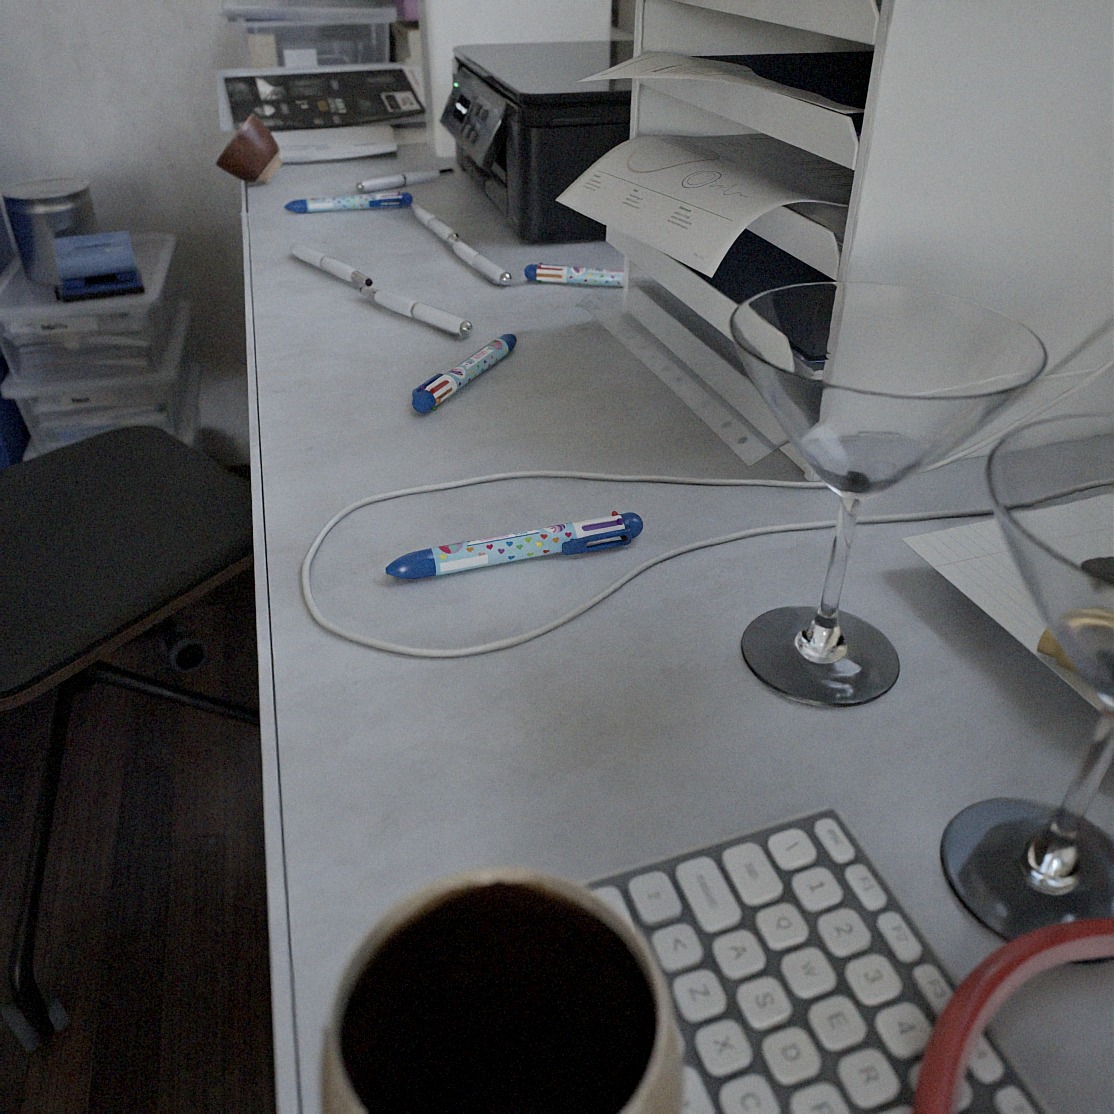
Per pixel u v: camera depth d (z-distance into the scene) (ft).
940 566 1.643
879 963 1.053
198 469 4.068
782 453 2.110
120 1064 3.506
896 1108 0.931
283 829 1.264
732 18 2.457
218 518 3.733
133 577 3.441
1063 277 1.908
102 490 3.942
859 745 1.390
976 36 1.577
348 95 5.057
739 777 1.339
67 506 3.860
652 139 2.402
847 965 1.055
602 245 3.338
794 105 1.811
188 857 4.272
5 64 5.492
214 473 4.047
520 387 2.382
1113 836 1.255
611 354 2.553
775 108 1.873
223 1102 3.400
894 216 1.713
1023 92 1.660
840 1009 1.015
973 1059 0.962
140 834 4.374
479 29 4.182
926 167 1.680
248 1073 3.486
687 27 2.434
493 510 1.911
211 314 6.569
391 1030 0.830
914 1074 0.954
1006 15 1.574
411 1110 0.867
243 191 3.936
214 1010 3.684
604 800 1.304
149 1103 3.392
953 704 1.461
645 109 2.513
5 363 5.485
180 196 6.119
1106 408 2.147
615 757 1.369
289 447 2.122
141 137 5.881
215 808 4.502
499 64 3.581
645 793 1.315
